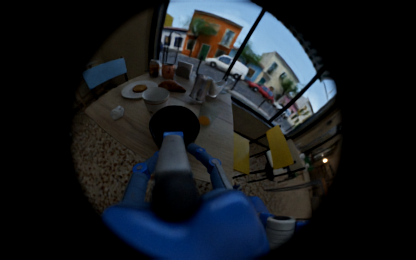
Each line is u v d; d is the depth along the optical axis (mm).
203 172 198
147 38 440
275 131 530
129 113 201
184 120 231
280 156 392
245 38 430
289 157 326
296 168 433
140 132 188
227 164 239
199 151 117
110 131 141
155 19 280
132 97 222
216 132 302
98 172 337
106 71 235
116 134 148
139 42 433
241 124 1282
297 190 1273
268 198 891
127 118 189
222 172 78
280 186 1140
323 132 719
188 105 334
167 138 51
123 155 594
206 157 104
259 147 1592
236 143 709
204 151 118
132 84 265
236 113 1133
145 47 518
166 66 337
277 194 989
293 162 287
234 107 1061
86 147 337
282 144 418
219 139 287
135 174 52
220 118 365
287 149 364
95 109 133
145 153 166
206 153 113
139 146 168
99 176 326
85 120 420
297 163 436
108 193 304
